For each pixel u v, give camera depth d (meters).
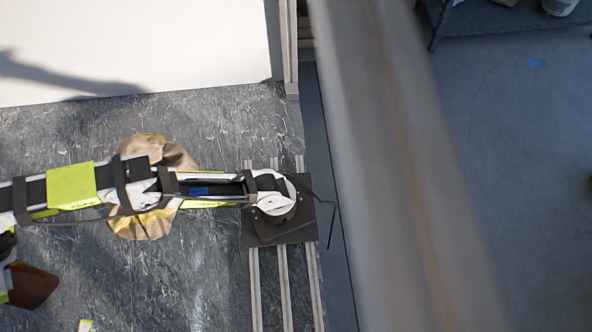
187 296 0.956
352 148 0.154
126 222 1.025
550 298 1.674
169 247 1.010
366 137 0.155
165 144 1.082
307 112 2.112
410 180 0.157
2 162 1.128
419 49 0.175
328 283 1.720
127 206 0.700
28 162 1.126
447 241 0.137
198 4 0.961
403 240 0.137
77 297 0.959
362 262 0.159
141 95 1.223
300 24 1.891
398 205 0.143
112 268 0.989
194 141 1.147
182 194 0.803
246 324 0.926
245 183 0.893
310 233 0.993
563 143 2.003
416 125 0.158
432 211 0.143
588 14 2.207
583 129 2.038
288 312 0.917
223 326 0.925
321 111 2.113
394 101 0.174
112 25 0.988
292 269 0.981
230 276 0.976
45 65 1.081
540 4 2.213
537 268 1.731
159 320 0.933
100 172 0.675
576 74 2.195
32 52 1.036
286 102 1.201
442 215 0.141
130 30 1.008
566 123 2.055
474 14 2.217
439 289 0.138
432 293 0.138
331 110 0.195
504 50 2.279
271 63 1.167
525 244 1.779
